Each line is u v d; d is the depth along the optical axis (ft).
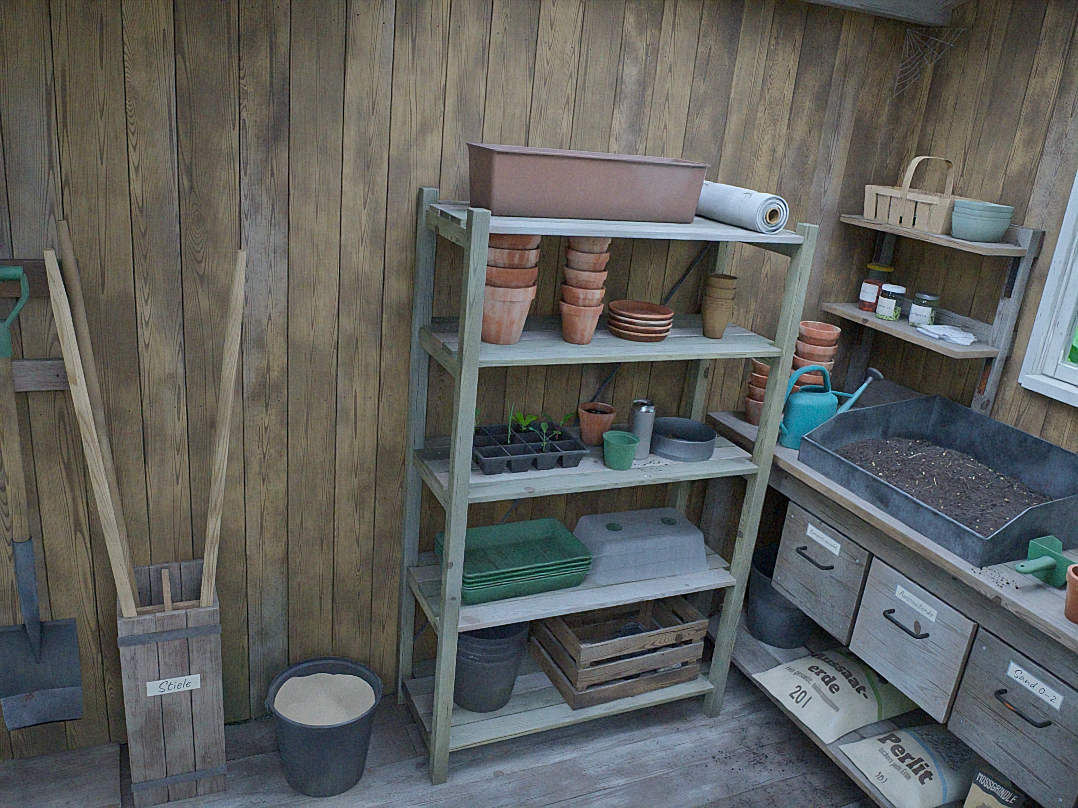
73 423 6.593
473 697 7.944
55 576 6.935
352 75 6.553
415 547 8.059
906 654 6.923
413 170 6.995
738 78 7.911
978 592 6.272
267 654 7.983
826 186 8.749
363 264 7.095
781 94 8.157
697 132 7.932
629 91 7.520
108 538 6.150
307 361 7.184
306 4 6.252
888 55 8.505
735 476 9.617
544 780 7.832
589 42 7.220
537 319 7.725
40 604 6.962
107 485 6.006
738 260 8.618
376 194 6.940
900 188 8.784
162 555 7.245
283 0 6.182
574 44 7.174
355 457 7.662
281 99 6.408
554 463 7.392
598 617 9.222
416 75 6.745
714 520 9.216
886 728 8.127
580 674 8.044
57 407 6.505
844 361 9.695
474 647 7.686
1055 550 6.453
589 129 7.491
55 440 6.581
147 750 6.898
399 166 6.938
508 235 6.432
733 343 7.599
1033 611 5.771
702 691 8.685
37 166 5.912
